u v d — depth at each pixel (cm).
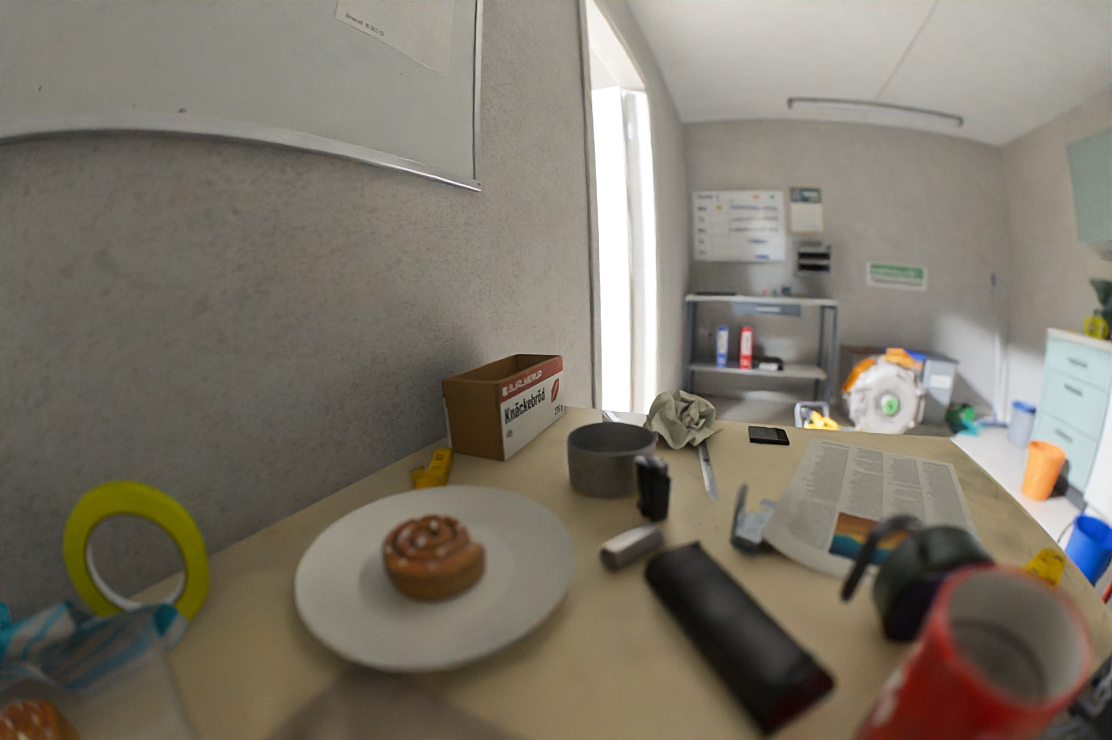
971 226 194.2
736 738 12.4
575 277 95.9
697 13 138.9
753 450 45.3
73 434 13.6
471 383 44.9
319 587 21.5
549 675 17.6
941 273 219.4
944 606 8.1
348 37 29.6
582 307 101.3
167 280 20.8
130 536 17.5
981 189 179.3
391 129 39.0
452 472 43.4
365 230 39.8
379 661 16.0
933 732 5.4
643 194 178.2
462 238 55.9
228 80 19.9
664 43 172.0
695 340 332.5
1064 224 101.2
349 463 40.4
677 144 258.9
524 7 61.3
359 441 41.8
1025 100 84.2
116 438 17.3
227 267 25.9
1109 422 55.3
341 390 39.2
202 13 14.3
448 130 48.0
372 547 27.9
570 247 92.0
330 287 36.7
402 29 35.7
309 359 35.2
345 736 12.2
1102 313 67.1
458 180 51.1
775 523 27.5
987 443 169.3
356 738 12.3
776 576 23.4
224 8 15.9
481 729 14.0
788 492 33.9
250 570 23.4
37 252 9.3
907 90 150.8
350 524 29.2
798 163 256.4
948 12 66.0
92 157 11.7
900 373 187.9
